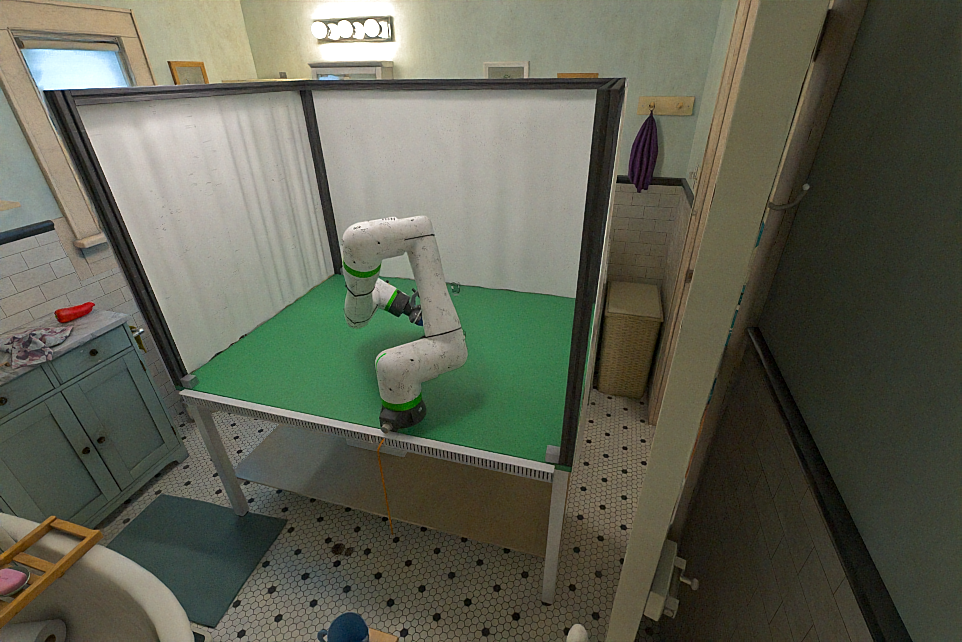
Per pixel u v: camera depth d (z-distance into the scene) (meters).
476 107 1.969
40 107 1.855
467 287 2.389
